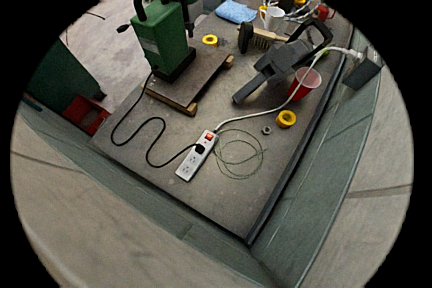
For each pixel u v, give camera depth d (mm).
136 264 131
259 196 591
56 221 116
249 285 224
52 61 1040
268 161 622
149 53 528
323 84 706
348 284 164
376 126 285
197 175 611
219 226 706
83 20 2099
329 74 720
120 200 272
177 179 609
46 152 249
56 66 1097
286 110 639
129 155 632
